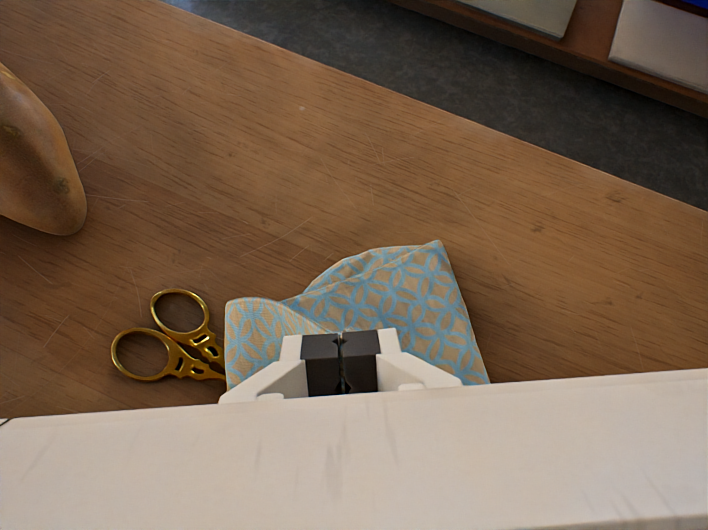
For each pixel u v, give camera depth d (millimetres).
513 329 298
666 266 329
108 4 387
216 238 305
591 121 1650
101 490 87
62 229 283
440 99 1627
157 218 308
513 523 77
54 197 273
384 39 1730
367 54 1688
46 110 287
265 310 230
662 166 1591
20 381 257
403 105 370
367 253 309
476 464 88
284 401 108
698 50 1578
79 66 356
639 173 1568
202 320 281
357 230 318
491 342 293
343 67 1649
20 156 266
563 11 1600
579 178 356
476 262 316
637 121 1671
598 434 93
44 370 261
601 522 76
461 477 85
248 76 368
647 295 318
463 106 1623
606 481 83
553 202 344
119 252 295
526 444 92
